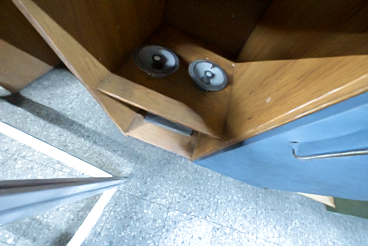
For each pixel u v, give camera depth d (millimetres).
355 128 148
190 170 760
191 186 720
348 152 142
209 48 604
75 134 682
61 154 514
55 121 684
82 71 288
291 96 189
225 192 756
